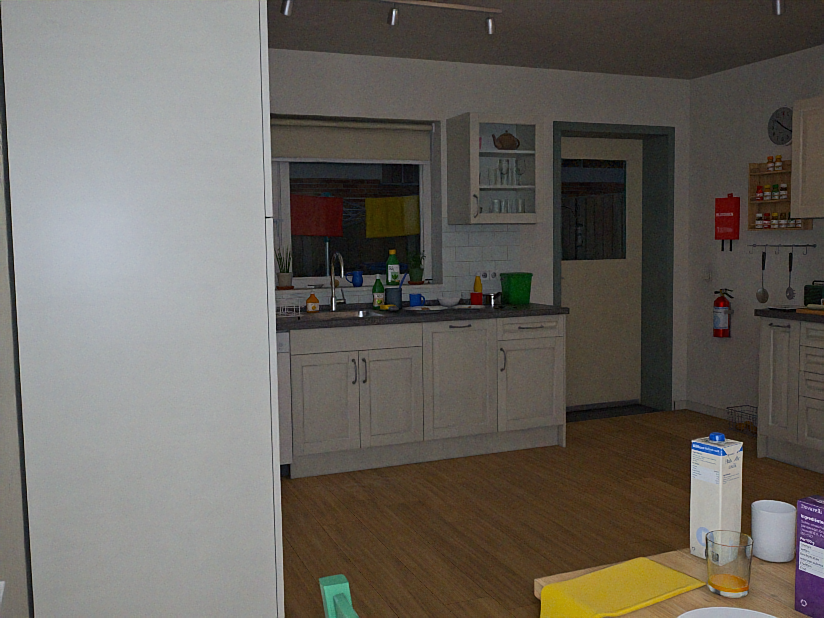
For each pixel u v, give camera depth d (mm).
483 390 4969
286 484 4515
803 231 5205
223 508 1983
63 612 1860
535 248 5701
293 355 4498
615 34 4692
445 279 5455
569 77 5708
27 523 1925
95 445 1861
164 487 1926
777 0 3807
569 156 6080
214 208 1925
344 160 5239
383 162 5340
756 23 4483
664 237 6144
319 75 5032
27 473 1810
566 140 6065
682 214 6166
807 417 4547
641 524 3804
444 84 5353
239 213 1948
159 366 1902
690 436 5442
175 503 1938
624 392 6429
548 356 5124
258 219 1966
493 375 4983
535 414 5124
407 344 4752
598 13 4242
